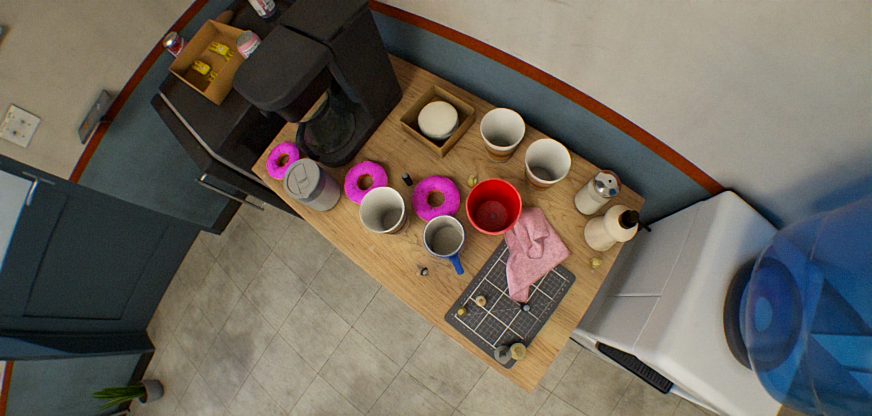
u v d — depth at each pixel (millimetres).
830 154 232
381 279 668
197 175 1290
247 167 856
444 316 626
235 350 1426
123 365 1274
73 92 628
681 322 369
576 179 668
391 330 1363
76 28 540
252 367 1390
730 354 338
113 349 1198
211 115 766
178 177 1198
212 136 742
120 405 1320
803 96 223
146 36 766
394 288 659
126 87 797
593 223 592
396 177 726
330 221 720
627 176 643
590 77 483
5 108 435
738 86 291
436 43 689
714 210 420
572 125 634
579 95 541
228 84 760
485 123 630
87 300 1082
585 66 470
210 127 753
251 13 876
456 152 723
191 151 748
